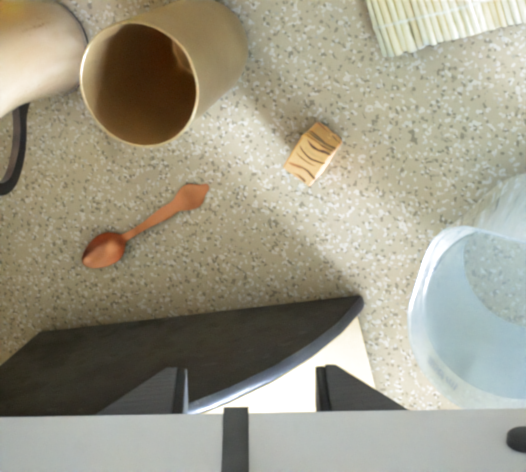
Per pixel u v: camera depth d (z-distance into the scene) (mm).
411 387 900
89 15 880
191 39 756
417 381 896
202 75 753
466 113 816
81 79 770
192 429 218
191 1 815
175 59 865
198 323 913
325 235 880
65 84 876
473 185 832
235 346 852
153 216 915
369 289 883
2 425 220
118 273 947
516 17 771
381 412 223
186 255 922
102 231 938
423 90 820
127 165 912
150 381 266
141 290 945
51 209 946
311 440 214
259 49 847
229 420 218
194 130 884
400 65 820
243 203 892
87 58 769
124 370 862
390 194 853
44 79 836
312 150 828
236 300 921
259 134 869
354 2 815
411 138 834
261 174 879
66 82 875
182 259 924
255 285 912
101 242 939
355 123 844
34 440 215
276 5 833
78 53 871
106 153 914
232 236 904
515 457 208
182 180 901
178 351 870
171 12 777
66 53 854
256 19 841
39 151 932
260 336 858
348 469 205
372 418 221
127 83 817
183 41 747
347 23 821
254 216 893
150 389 262
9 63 788
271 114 861
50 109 916
